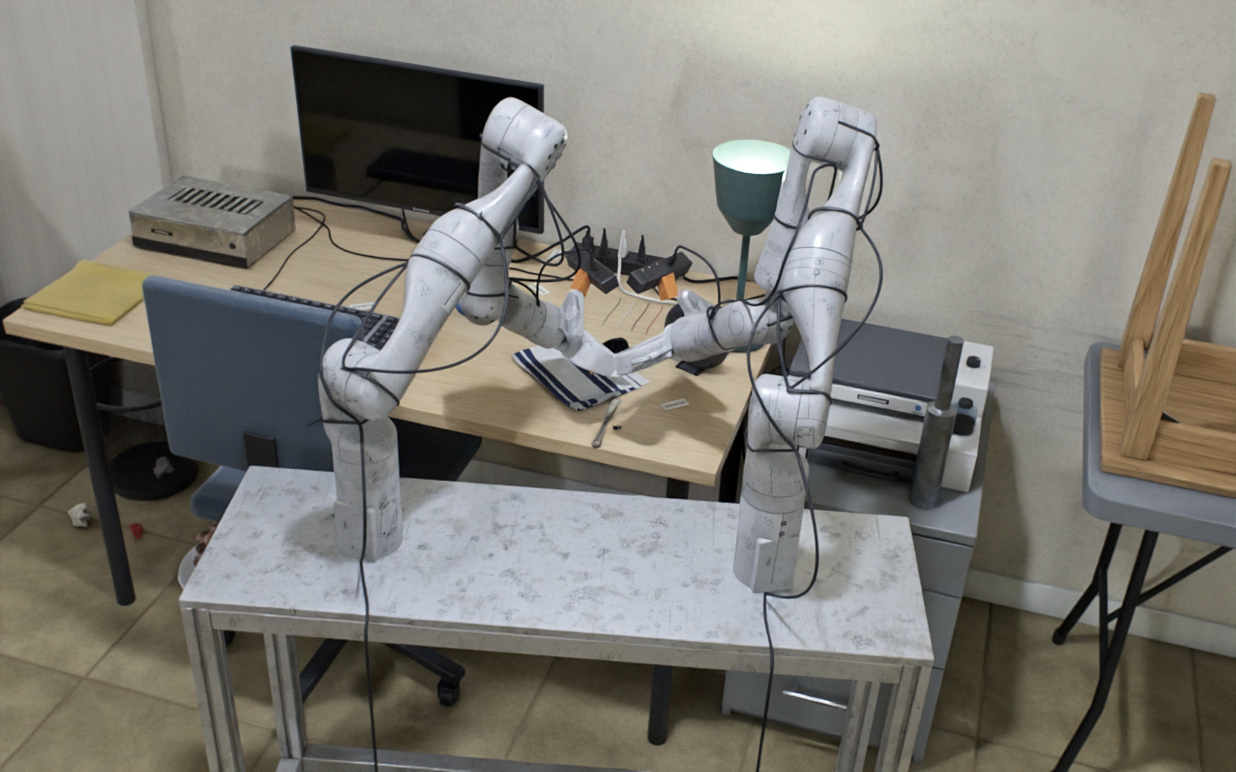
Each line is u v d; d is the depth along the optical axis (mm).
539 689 2780
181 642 2834
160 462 3185
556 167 2846
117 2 2899
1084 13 2387
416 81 2590
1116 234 2575
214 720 1971
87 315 2505
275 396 2214
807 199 1848
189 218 2710
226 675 1945
